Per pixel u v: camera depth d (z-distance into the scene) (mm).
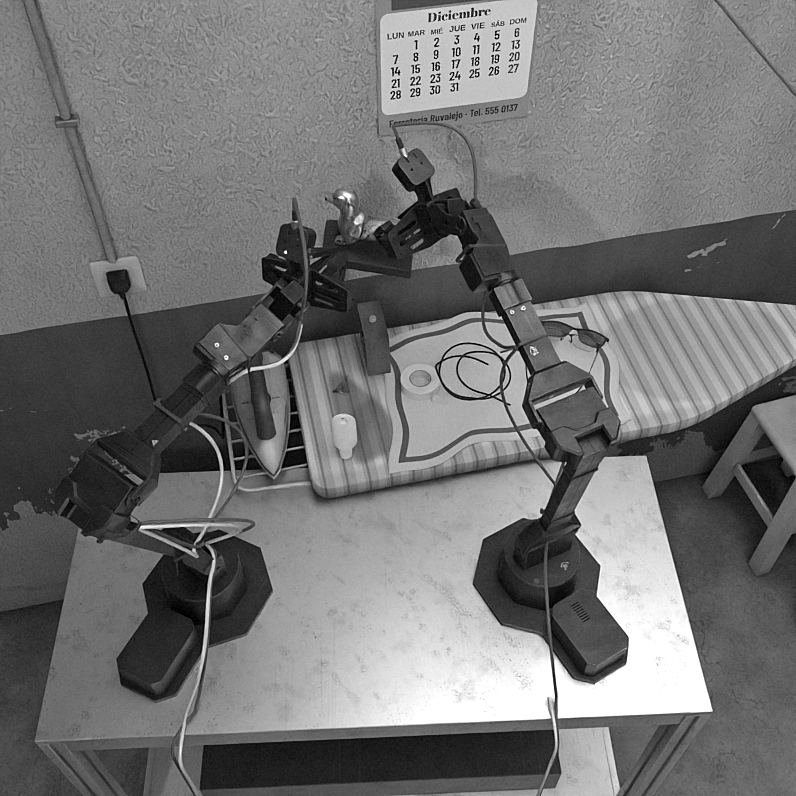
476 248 1255
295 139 1507
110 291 1652
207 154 1491
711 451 2586
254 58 1383
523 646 1472
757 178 1812
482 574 1544
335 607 1515
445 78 1478
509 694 1422
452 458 1652
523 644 1474
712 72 1592
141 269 1636
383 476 1628
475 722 1396
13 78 1323
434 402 1731
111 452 1178
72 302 1662
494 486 1667
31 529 2151
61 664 1453
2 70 1311
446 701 1415
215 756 1912
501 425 1699
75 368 1787
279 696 1420
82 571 1558
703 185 1793
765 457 2683
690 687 1429
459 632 1487
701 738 2183
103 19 1288
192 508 1637
